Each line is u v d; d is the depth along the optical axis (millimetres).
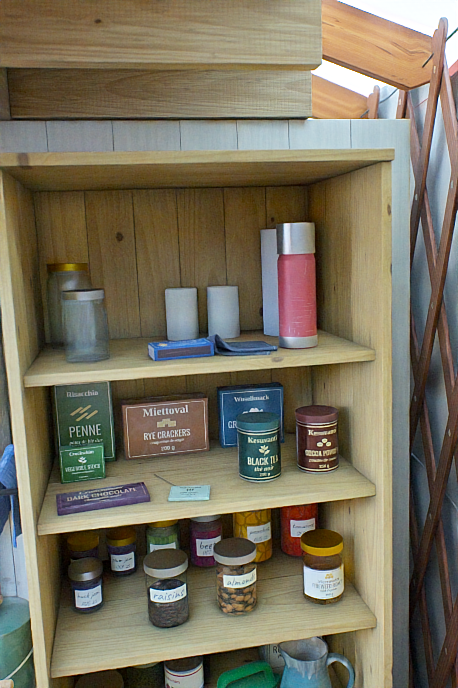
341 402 1337
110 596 1338
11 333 990
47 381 1040
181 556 1235
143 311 1430
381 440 1144
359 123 1477
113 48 953
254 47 992
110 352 1236
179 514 1117
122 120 1377
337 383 1354
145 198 1396
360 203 1166
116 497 1147
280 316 1197
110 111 1350
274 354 1140
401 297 1559
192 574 1414
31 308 1200
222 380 1488
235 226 1442
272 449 1219
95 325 1414
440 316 1448
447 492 1546
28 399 1078
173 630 1210
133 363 1107
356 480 1214
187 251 1430
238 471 1288
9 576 1473
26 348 1096
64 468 1254
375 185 1096
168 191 1403
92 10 940
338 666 1477
